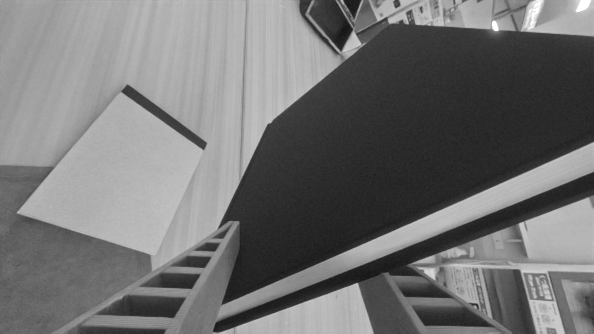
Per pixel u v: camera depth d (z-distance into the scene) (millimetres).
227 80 378
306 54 638
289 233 79
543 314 1398
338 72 200
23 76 190
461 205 53
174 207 259
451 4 3806
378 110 98
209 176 318
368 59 165
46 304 176
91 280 199
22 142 183
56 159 197
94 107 226
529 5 3030
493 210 53
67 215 187
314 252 64
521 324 1770
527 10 3099
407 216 52
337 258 66
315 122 145
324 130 125
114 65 247
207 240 75
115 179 220
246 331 321
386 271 63
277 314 374
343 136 104
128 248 226
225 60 383
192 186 295
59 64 210
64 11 220
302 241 71
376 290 66
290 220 84
